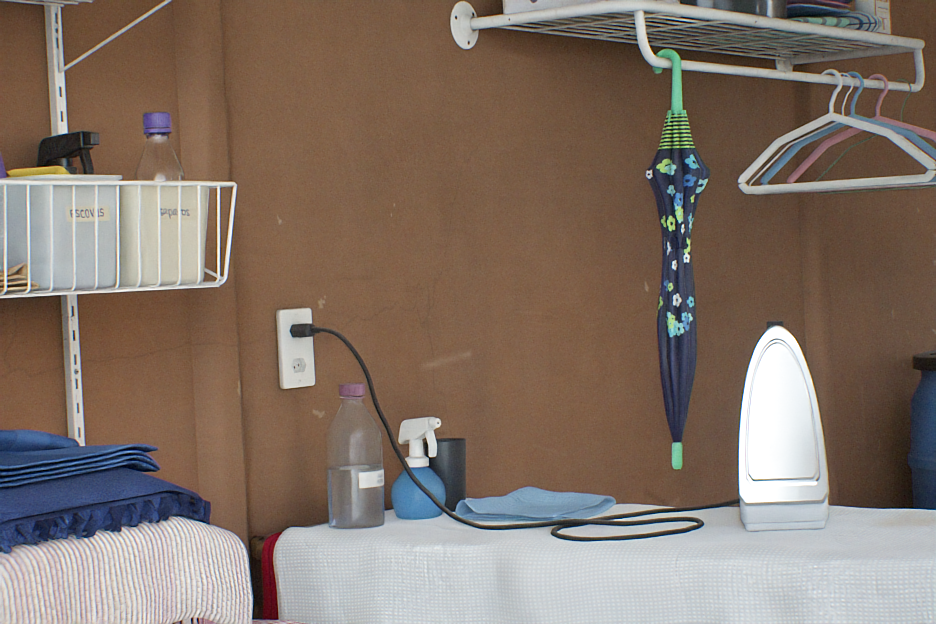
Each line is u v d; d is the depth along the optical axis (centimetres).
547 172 382.9
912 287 514.6
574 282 389.4
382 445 340.7
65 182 242.8
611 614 273.8
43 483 247.3
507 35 373.5
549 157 383.6
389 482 342.0
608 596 273.8
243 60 315.7
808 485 283.4
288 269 322.8
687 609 267.7
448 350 356.3
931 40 528.2
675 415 353.4
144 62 298.4
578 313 390.2
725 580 264.2
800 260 465.5
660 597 269.6
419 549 292.0
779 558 261.4
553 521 297.6
